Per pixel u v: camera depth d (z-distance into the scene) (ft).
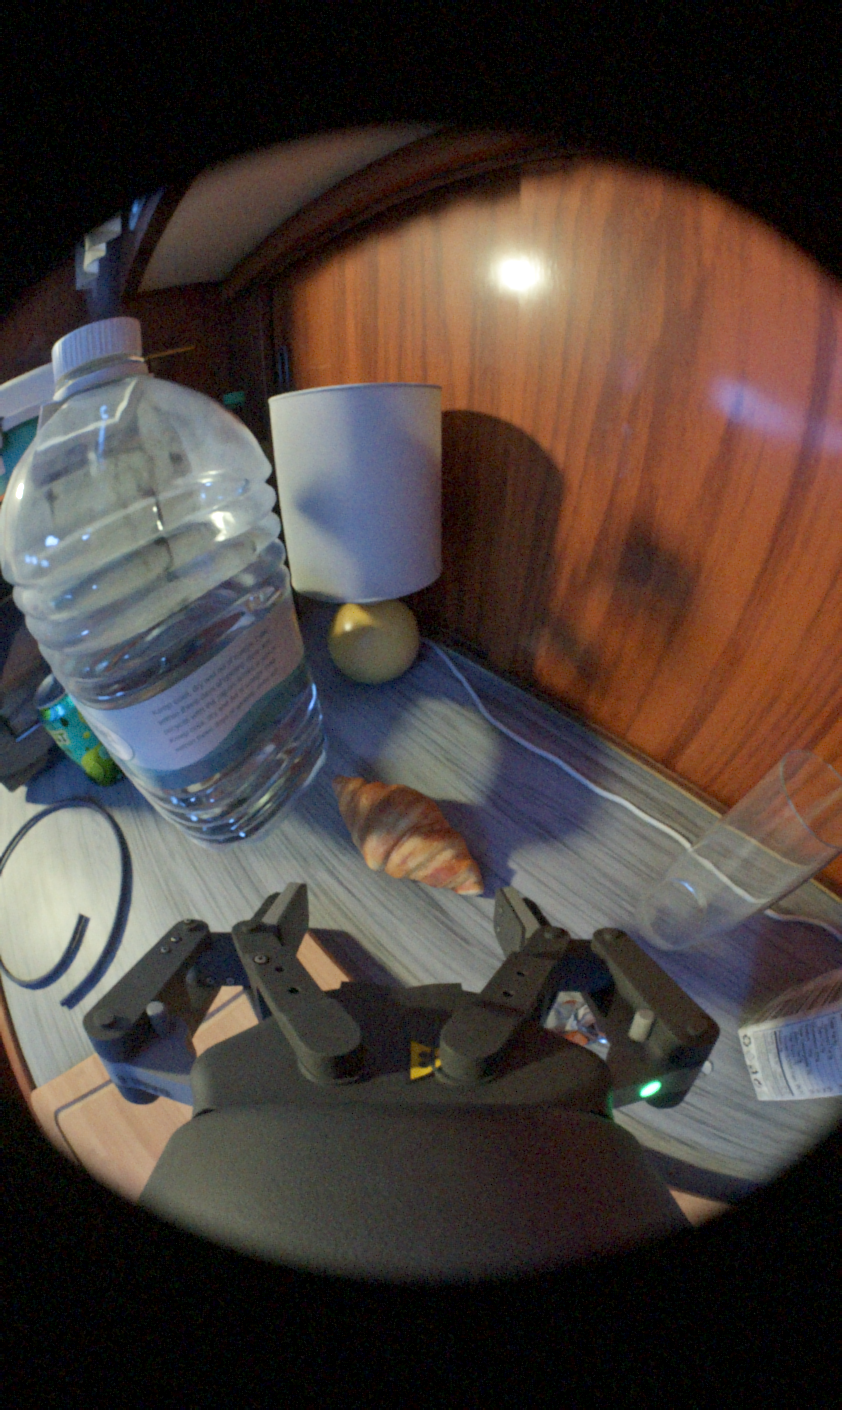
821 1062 0.212
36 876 0.658
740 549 0.586
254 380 1.366
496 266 0.537
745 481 0.503
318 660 1.404
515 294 0.576
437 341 0.798
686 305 0.348
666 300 0.366
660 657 0.860
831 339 0.185
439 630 1.498
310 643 1.486
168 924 0.672
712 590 0.679
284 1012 0.183
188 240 0.480
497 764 1.064
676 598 0.754
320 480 0.719
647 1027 0.184
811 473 0.388
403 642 1.164
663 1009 0.193
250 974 0.243
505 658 1.270
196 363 1.250
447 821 0.932
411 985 0.640
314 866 0.830
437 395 0.705
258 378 1.336
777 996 0.495
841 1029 0.213
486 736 1.140
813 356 0.241
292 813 0.933
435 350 0.823
